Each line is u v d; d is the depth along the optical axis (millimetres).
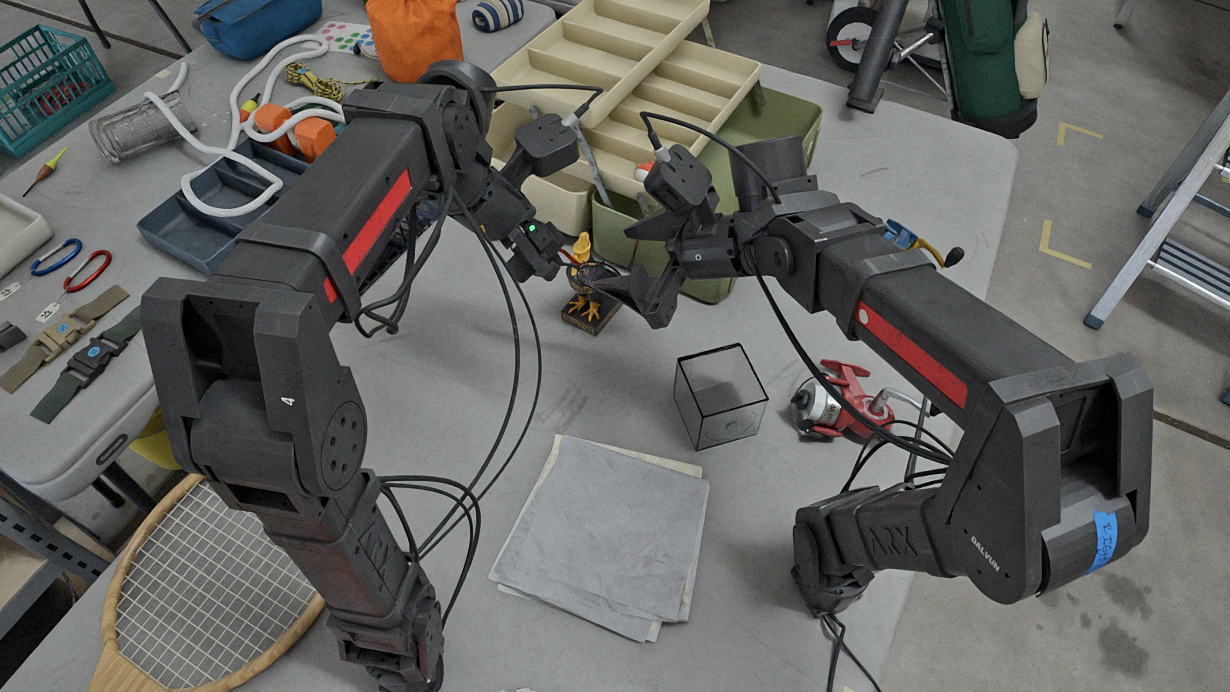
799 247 489
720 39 2689
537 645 644
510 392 816
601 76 838
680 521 695
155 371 324
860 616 658
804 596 657
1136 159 2265
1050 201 2122
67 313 892
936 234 977
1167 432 1609
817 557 584
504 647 642
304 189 389
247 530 700
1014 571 325
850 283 437
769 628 652
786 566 689
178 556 680
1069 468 348
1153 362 1739
